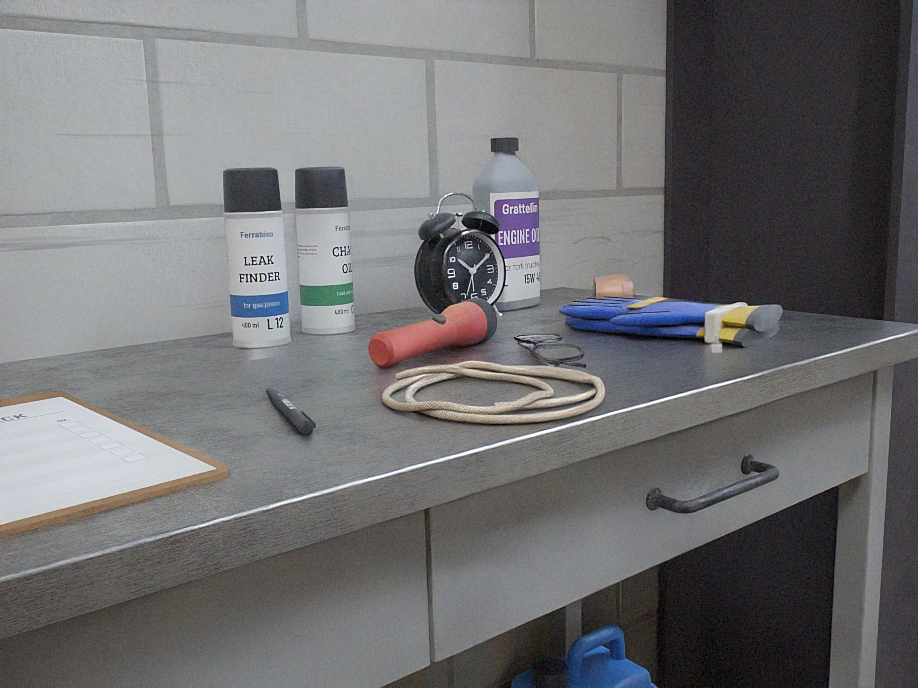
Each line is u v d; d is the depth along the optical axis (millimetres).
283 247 1002
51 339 1005
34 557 441
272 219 980
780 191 1571
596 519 731
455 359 899
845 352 888
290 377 838
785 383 826
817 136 1503
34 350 995
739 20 1589
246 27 1103
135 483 534
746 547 1730
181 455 588
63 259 1003
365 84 1218
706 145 1660
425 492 574
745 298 1656
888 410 1026
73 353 997
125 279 1049
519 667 1553
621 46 1519
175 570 474
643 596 1749
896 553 1428
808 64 1498
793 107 1530
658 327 975
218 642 530
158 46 1040
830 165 1492
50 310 1001
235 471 565
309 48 1160
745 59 1590
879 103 1414
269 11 1119
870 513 1030
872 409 1008
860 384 981
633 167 1576
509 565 675
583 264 1528
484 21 1332
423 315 1202
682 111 1605
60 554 443
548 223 1465
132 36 1021
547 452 640
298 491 524
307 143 1174
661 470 778
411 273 1305
